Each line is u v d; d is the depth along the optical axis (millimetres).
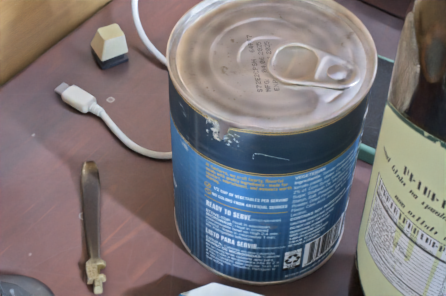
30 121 482
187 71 347
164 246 420
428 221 279
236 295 369
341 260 411
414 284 305
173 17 538
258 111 330
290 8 371
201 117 332
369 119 457
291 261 390
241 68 348
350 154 356
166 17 538
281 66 348
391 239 304
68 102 486
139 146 460
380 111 461
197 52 355
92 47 510
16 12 490
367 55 349
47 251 421
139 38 526
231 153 337
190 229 401
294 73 344
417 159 268
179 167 378
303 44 353
